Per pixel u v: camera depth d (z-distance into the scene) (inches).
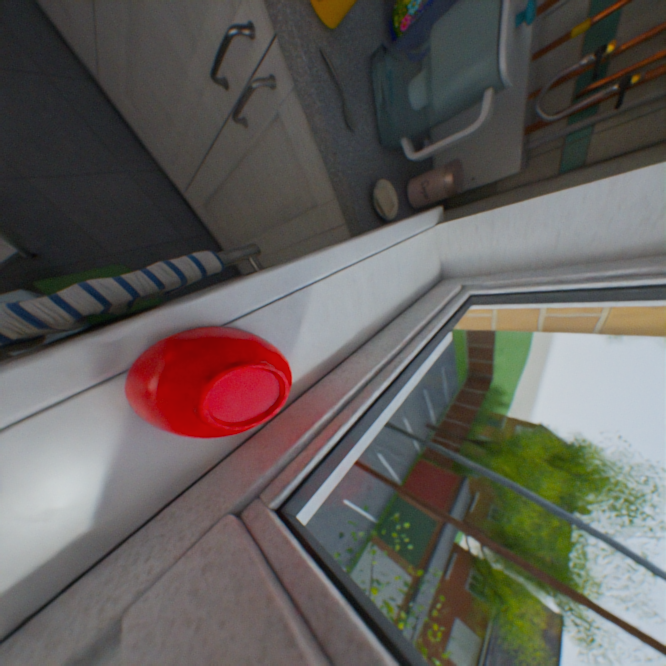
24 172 27.38
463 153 25.61
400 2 17.21
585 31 18.73
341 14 14.36
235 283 7.02
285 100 17.11
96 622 4.73
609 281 11.12
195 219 40.33
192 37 17.48
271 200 25.29
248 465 7.24
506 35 13.25
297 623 3.97
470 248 15.62
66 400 4.98
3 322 6.68
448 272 17.78
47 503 5.04
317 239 25.74
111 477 5.76
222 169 25.87
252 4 14.16
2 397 4.34
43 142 27.89
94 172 31.18
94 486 5.56
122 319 33.63
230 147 23.02
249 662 3.62
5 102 25.65
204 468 7.44
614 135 21.48
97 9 20.01
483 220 14.03
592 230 11.77
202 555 5.26
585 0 17.83
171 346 5.37
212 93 19.87
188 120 23.75
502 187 28.45
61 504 5.21
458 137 17.86
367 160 19.98
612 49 16.25
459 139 18.06
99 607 4.96
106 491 5.74
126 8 18.74
